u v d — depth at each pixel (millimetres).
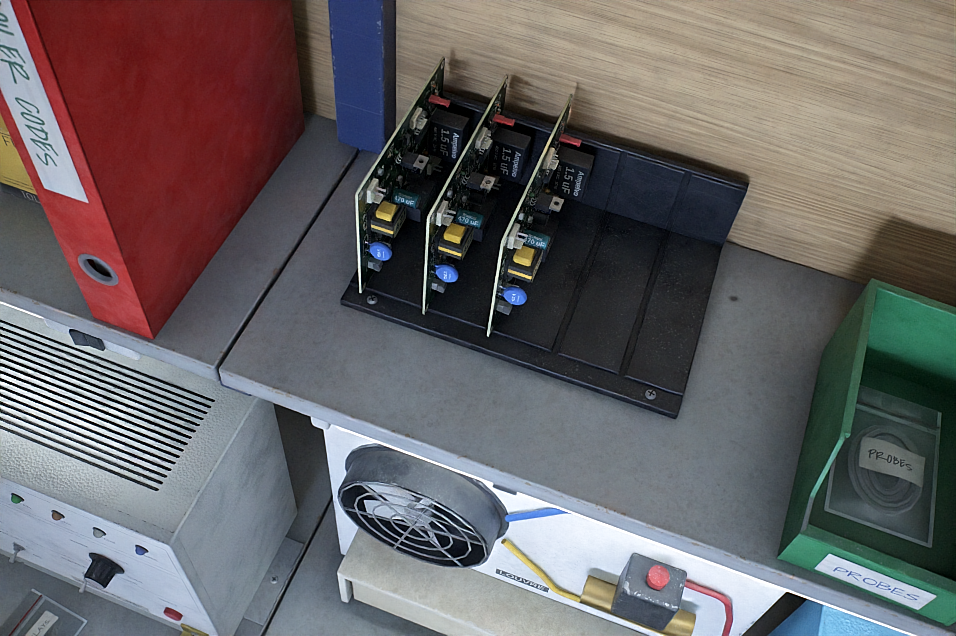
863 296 543
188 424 703
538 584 796
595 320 594
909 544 519
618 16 547
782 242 639
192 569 700
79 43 411
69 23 400
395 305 593
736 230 646
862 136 551
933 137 534
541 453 543
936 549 518
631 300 606
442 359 578
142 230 516
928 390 585
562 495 528
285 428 1001
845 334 554
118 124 461
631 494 531
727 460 549
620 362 576
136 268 523
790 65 532
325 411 553
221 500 716
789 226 625
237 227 631
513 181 663
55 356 738
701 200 614
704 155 605
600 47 569
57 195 479
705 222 628
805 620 680
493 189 658
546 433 551
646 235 642
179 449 697
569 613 803
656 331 592
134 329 569
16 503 706
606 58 574
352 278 600
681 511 527
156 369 730
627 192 632
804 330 612
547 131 615
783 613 915
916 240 596
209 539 718
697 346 598
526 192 530
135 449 694
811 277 641
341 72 633
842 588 505
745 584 658
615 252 630
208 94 537
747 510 530
